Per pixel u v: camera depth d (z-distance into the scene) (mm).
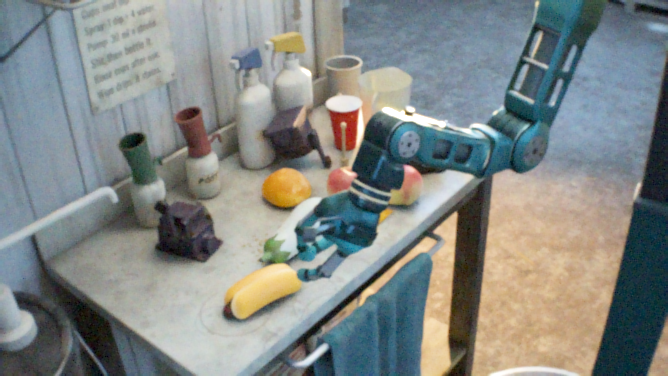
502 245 2719
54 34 1171
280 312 1151
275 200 1392
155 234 1350
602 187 3043
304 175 1516
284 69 1535
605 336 1235
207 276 1236
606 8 5222
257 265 1259
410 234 1337
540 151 1106
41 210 1268
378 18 5059
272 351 1095
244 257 1280
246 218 1386
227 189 1480
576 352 2211
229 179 1514
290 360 1150
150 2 1311
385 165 941
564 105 3755
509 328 2327
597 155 3284
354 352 1266
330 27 1763
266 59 1628
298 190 1393
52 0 892
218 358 1065
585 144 3379
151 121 1417
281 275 1162
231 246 1310
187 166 1416
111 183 1386
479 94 3896
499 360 2205
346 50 4528
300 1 1653
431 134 972
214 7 1448
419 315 1438
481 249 1740
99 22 1235
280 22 1622
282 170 1423
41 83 1183
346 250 983
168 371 1704
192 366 1051
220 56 1510
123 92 1333
